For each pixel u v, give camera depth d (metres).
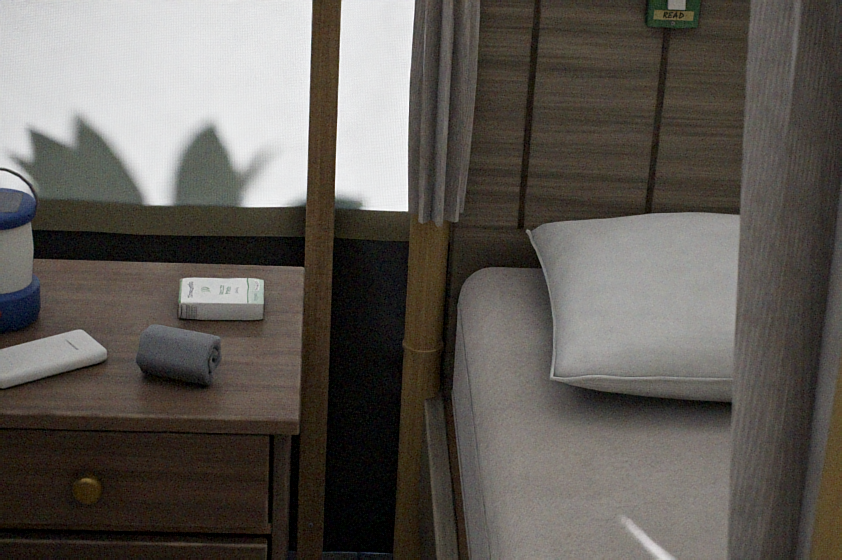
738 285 0.613
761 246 0.601
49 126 2.713
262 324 2.484
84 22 2.644
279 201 2.772
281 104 2.708
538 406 2.334
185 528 2.362
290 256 2.810
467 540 2.389
